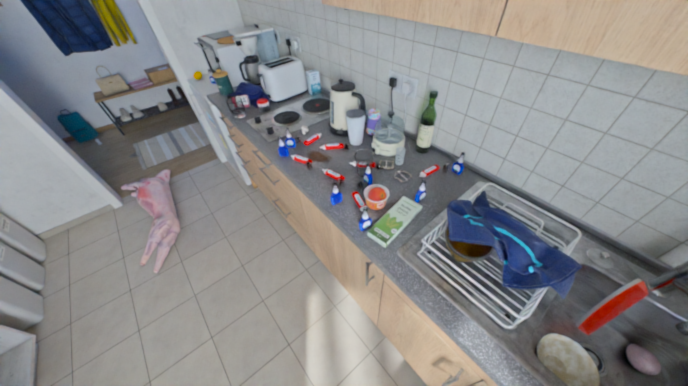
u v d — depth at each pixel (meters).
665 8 0.317
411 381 1.267
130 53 2.923
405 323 0.947
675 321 0.623
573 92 0.672
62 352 1.397
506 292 0.678
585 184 0.756
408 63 1.030
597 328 0.756
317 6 1.280
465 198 0.918
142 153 2.755
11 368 1.271
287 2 1.458
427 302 0.662
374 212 0.886
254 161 1.669
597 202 0.755
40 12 2.313
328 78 1.519
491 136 0.911
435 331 0.772
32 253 1.753
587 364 0.656
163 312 1.542
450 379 0.764
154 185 2.103
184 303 1.578
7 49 2.352
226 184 2.360
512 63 0.748
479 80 0.847
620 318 0.720
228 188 2.320
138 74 3.070
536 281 0.621
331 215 0.882
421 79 1.020
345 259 1.145
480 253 0.695
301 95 1.586
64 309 1.569
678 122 0.555
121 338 1.443
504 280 0.664
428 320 0.771
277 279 1.676
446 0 0.514
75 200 1.973
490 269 0.724
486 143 0.940
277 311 1.529
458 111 0.964
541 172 0.838
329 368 1.316
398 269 0.730
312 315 1.507
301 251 1.823
